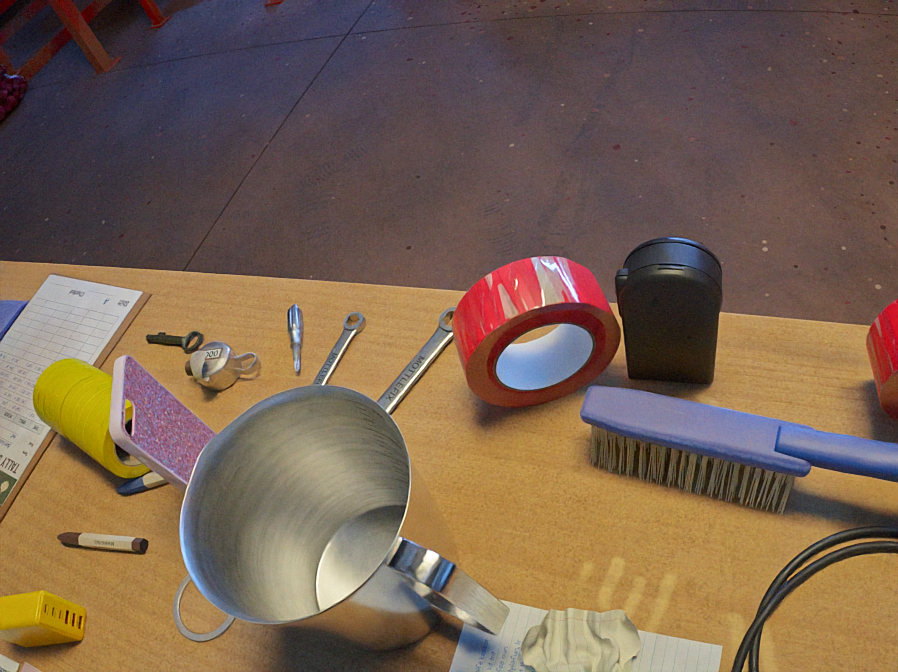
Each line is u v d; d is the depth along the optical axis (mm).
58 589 561
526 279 472
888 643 375
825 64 2069
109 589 548
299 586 483
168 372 689
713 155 1939
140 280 800
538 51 2515
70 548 586
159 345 719
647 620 430
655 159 1990
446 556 439
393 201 2185
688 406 450
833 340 513
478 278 1884
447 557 442
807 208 1730
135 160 2873
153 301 768
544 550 478
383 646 433
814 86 2015
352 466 488
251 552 438
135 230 2519
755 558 434
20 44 4827
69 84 3787
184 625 510
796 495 451
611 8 2588
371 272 2012
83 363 647
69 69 3967
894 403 429
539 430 538
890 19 2140
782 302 1580
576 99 2267
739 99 2062
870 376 486
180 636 506
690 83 2171
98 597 546
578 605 448
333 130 2544
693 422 441
